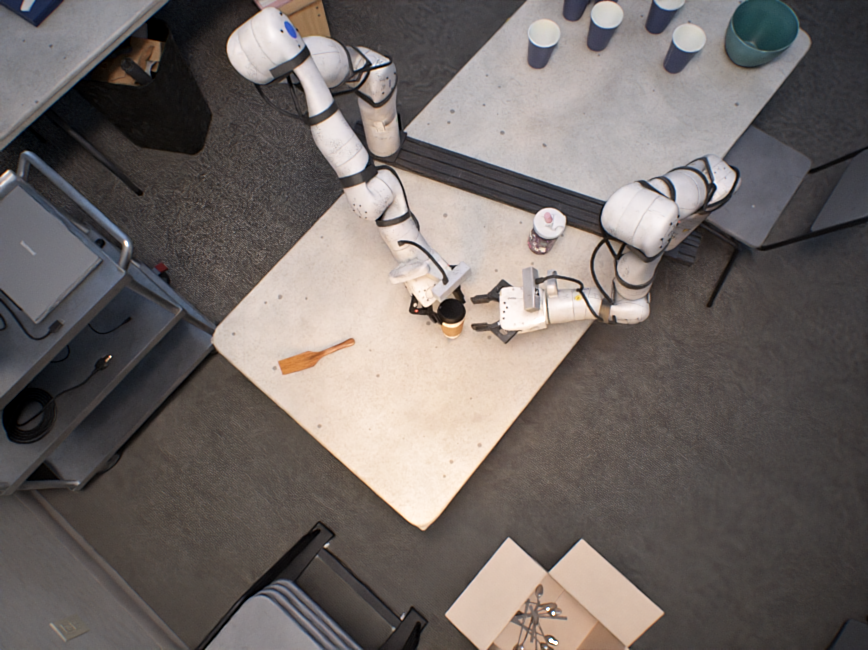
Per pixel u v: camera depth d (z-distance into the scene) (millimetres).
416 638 1730
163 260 2370
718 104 1664
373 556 2072
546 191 1573
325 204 2418
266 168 2465
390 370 1490
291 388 1483
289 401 1475
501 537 2080
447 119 1668
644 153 1629
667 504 2097
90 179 2468
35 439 1692
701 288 2296
